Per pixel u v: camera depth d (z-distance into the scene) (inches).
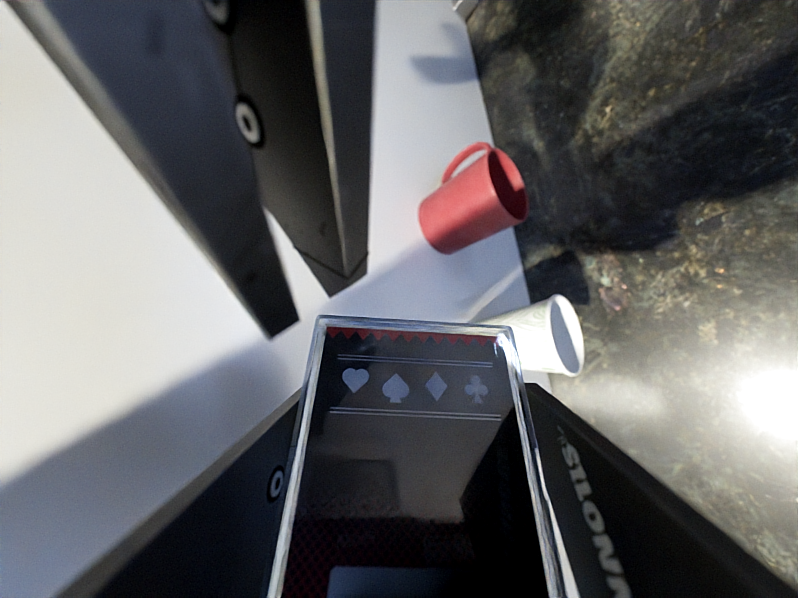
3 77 5.41
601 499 2.00
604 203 14.91
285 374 7.61
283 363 7.64
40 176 5.45
